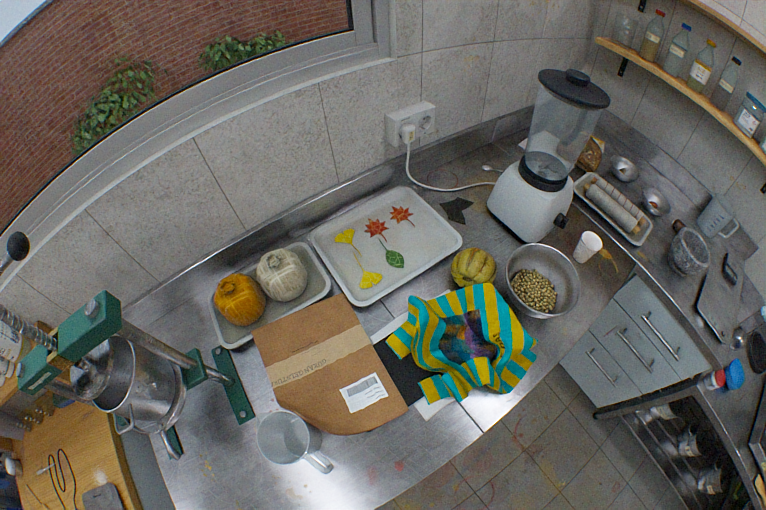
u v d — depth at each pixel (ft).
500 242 2.259
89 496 0.990
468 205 2.482
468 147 2.854
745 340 1.543
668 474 2.349
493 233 2.312
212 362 1.799
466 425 1.533
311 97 1.647
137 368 1.004
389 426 1.561
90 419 1.415
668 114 2.320
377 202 2.497
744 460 0.983
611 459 3.158
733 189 1.864
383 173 2.441
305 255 2.239
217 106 1.403
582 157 2.642
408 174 2.443
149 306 1.852
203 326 1.956
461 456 3.585
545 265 1.971
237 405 1.617
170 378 1.231
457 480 3.385
